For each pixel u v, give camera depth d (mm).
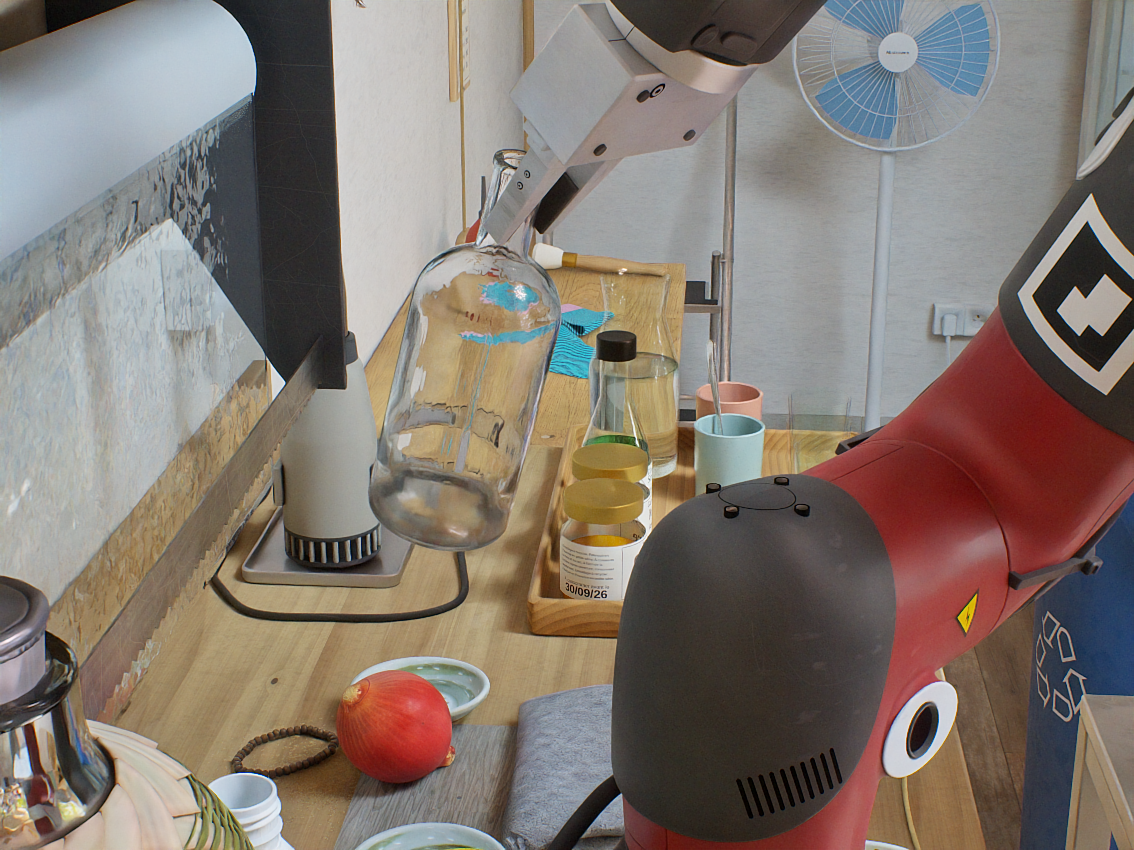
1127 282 588
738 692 563
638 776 593
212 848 488
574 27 748
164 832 476
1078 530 655
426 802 1153
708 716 568
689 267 4274
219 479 1003
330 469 1452
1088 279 600
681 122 806
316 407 1440
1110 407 614
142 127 951
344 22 2169
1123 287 590
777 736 565
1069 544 657
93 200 884
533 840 1066
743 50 734
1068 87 4066
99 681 812
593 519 1369
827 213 4205
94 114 893
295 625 1397
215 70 1091
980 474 650
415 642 1370
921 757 618
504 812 1142
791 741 566
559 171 806
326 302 1252
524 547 1538
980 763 2961
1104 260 593
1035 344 624
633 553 1382
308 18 1188
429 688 1159
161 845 472
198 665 1334
